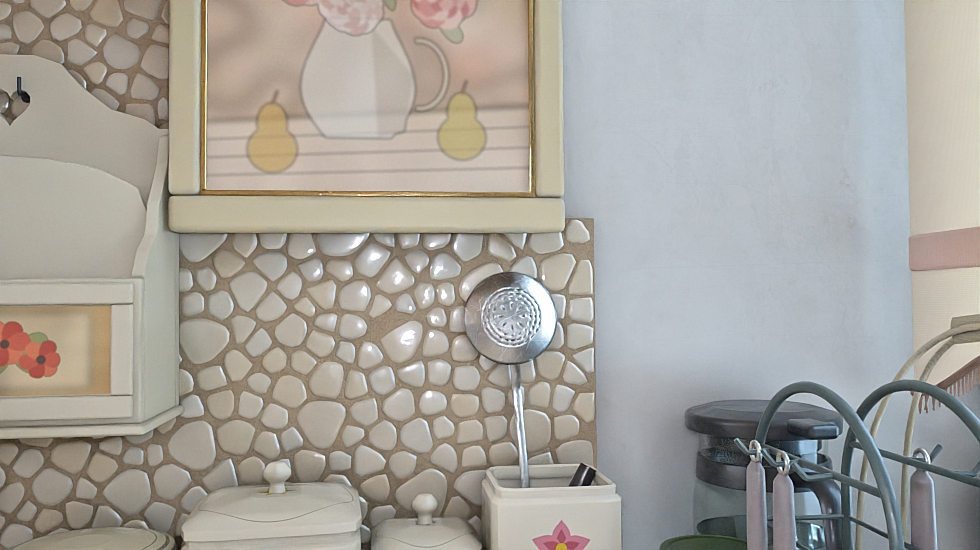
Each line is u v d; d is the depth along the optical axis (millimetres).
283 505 516
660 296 658
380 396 619
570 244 640
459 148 592
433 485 620
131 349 507
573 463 633
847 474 443
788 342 668
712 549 525
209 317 607
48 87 590
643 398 653
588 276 640
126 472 595
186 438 602
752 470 416
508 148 596
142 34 609
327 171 580
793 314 670
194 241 607
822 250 675
